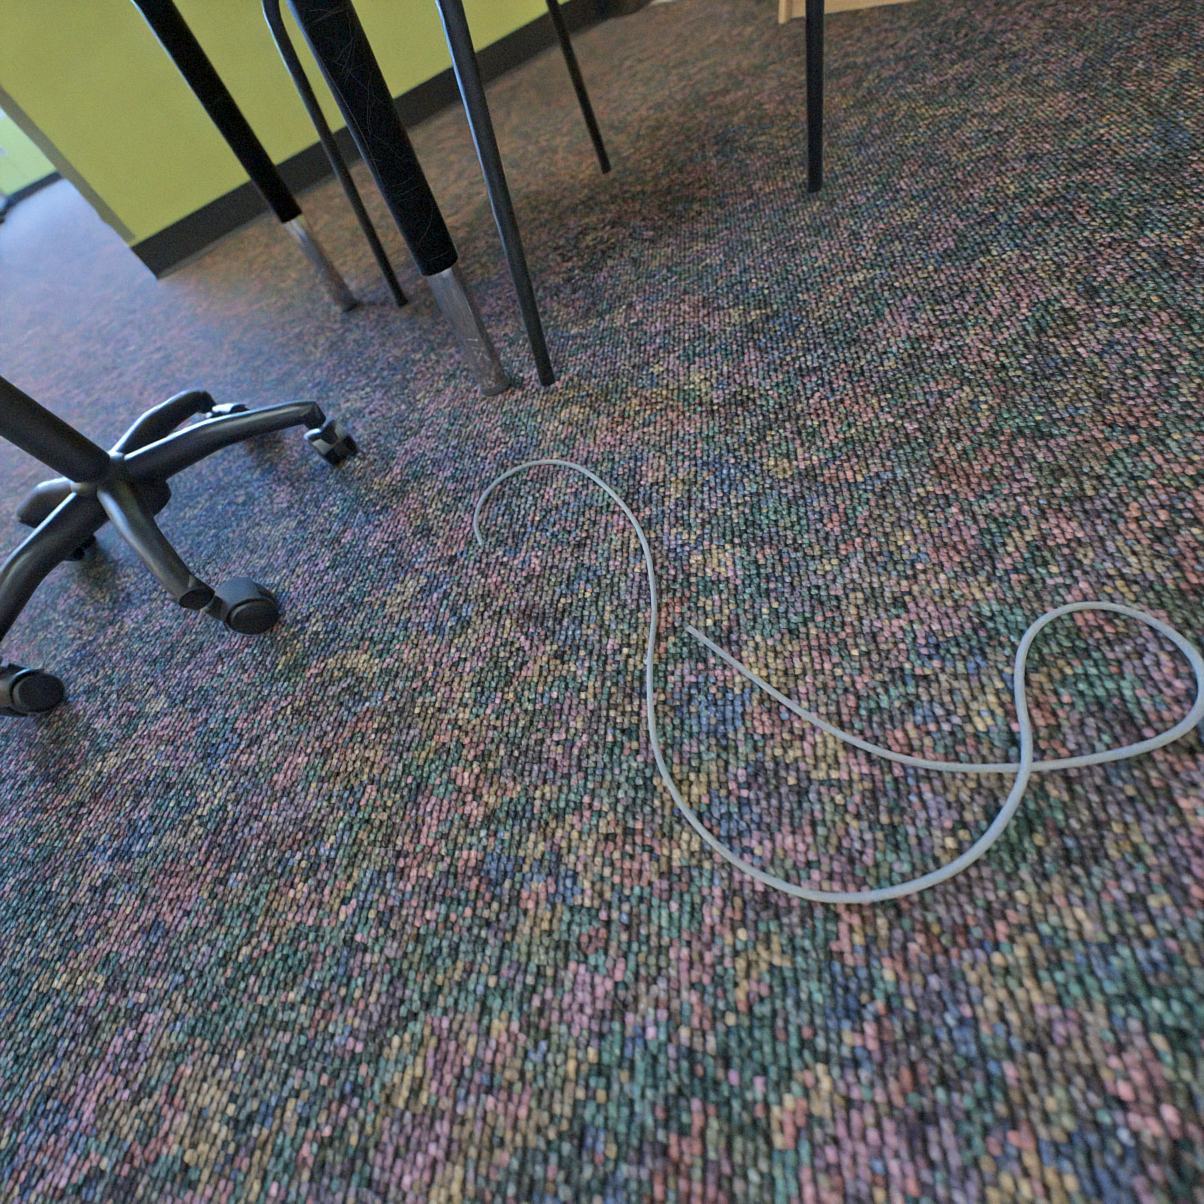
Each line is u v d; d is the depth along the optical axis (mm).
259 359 995
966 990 250
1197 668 293
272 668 511
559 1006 293
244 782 443
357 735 437
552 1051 282
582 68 1604
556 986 298
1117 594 330
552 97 1504
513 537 518
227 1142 301
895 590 373
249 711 487
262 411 595
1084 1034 232
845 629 368
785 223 713
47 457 520
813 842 302
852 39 1052
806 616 382
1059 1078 227
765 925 287
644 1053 271
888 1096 238
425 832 372
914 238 608
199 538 688
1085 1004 237
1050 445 403
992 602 349
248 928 370
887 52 959
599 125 1218
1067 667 315
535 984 302
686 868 313
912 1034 247
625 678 395
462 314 586
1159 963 238
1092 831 270
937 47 905
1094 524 359
